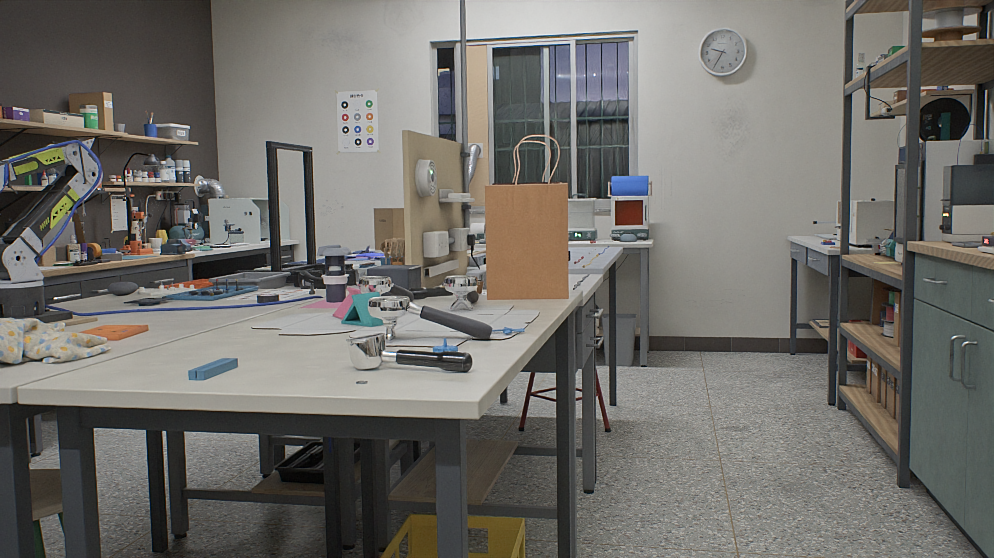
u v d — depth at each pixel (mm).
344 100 6117
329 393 1130
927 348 2797
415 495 2558
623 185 5545
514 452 3100
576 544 2480
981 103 3925
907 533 2649
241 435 3900
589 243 5295
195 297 2247
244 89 6257
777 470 3275
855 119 5478
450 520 1134
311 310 2001
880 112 5047
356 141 6128
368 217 6164
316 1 6091
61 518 1842
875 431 3419
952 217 2767
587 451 3038
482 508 2511
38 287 1804
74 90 4819
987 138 3934
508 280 2143
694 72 5641
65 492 1244
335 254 2119
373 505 2452
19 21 4412
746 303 5712
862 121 5471
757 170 5621
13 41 4372
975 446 2355
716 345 5774
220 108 6306
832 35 5458
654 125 5721
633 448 3594
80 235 4377
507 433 3857
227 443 3774
